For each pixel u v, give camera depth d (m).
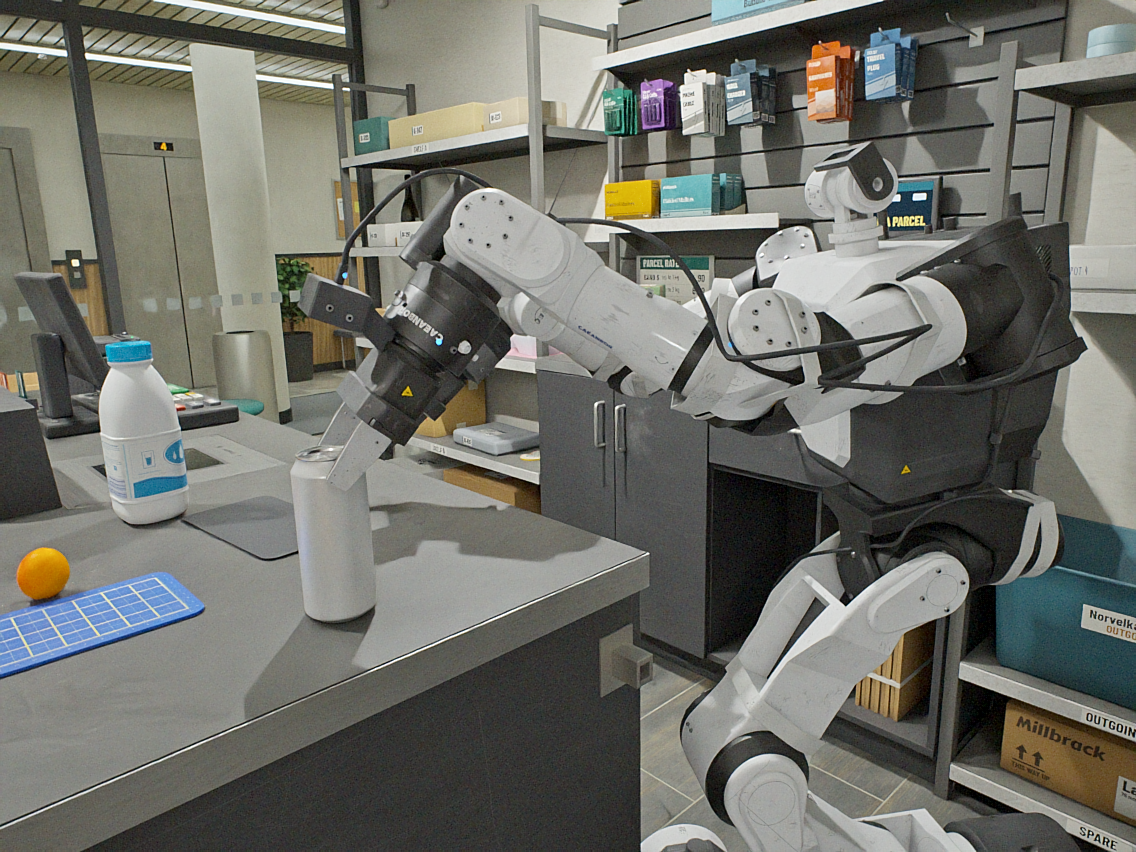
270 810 0.620
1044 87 1.549
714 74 2.222
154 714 0.593
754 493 2.268
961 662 1.715
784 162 2.219
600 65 2.428
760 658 1.133
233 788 0.596
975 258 0.748
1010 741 1.725
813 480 1.871
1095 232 1.731
